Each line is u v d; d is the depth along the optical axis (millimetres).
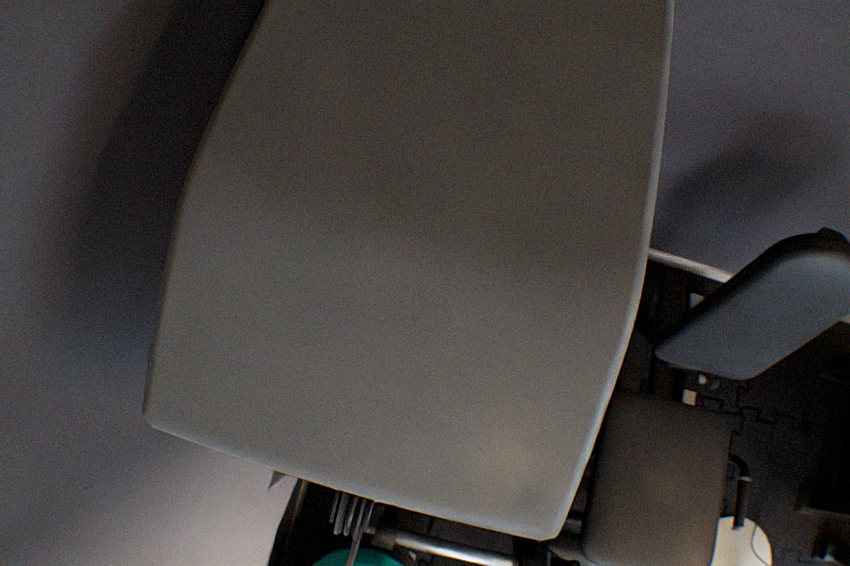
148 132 384
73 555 395
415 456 272
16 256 276
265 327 269
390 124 275
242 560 1058
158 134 399
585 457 269
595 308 260
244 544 1046
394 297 264
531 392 265
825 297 892
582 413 265
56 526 365
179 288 270
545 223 266
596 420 266
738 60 887
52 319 324
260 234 265
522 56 288
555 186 270
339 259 264
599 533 1235
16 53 231
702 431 1341
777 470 1775
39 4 234
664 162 1310
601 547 1222
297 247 264
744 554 1668
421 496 274
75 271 339
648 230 270
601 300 260
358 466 274
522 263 262
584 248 264
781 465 1780
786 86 899
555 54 289
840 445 1651
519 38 290
